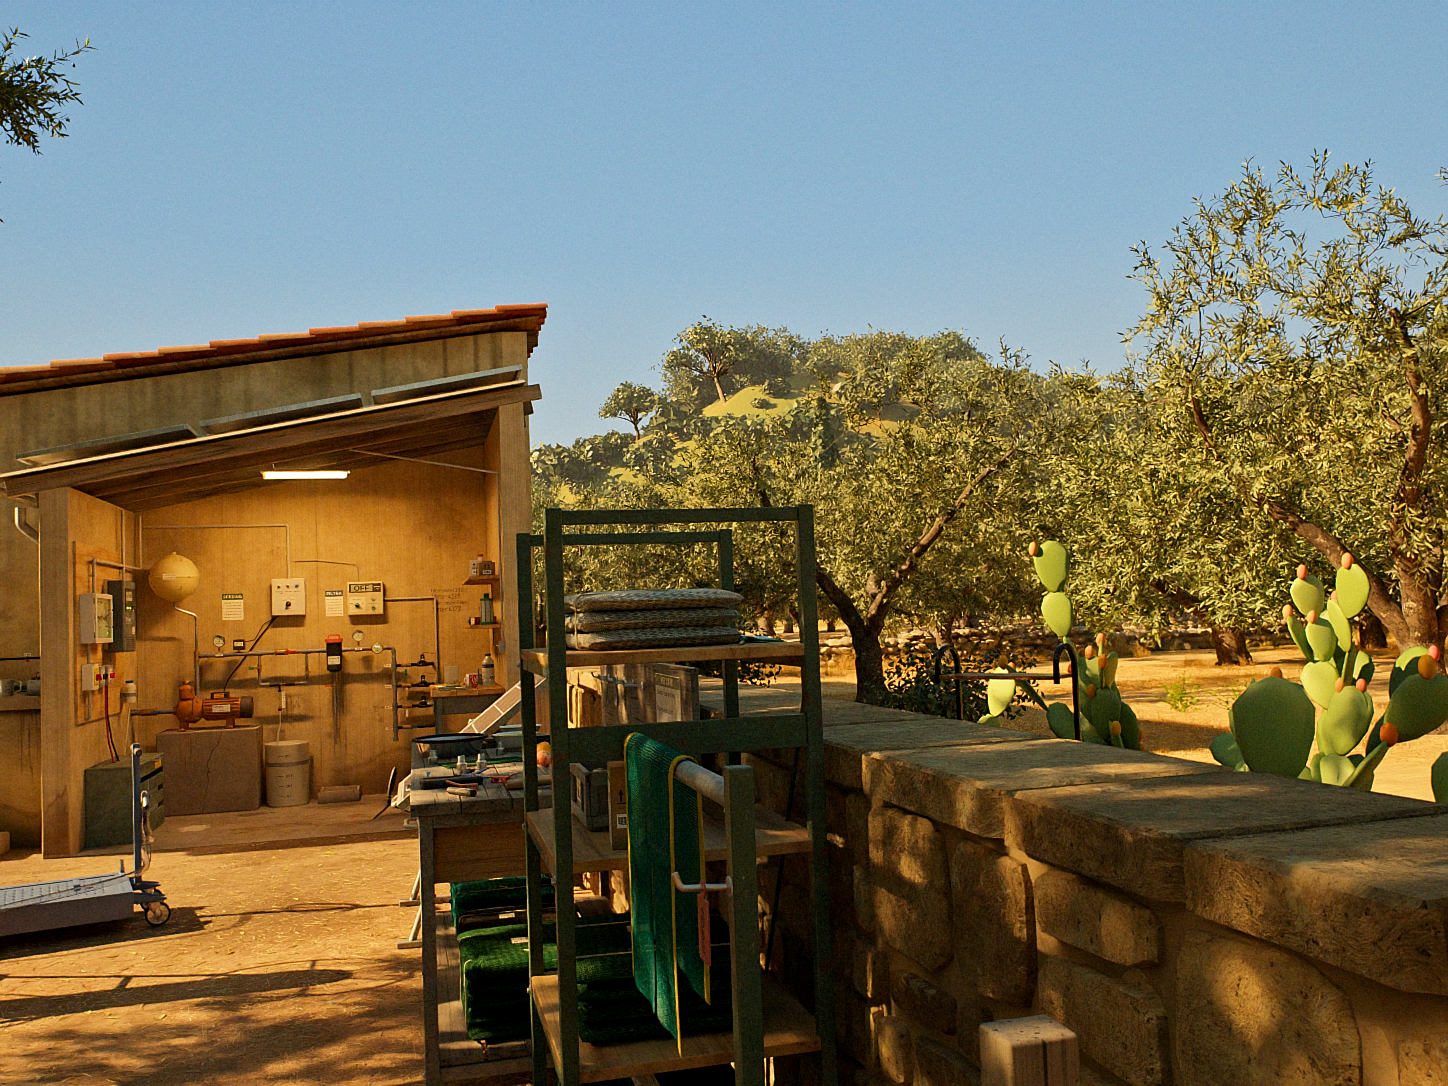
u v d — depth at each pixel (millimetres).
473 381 8202
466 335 9869
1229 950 1166
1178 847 1247
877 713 2839
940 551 16967
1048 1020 1077
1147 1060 1295
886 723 2579
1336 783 4590
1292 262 9012
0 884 6340
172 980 4465
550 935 3332
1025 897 1568
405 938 4948
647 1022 2192
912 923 1909
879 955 2072
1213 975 1187
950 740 2221
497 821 3001
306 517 9232
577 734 2085
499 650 7844
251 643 9072
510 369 8009
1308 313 11079
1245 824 1302
